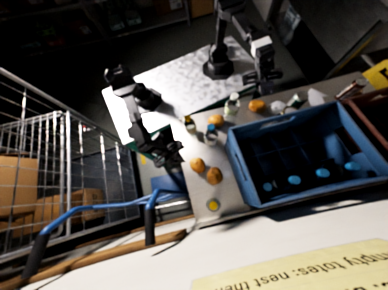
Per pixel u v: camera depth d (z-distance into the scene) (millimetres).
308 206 610
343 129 629
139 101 958
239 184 709
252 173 770
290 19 1937
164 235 639
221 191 767
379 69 1275
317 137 714
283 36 1946
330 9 1314
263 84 587
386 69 1284
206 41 2319
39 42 2296
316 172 550
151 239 479
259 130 672
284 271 226
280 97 909
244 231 480
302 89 913
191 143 865
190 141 870
